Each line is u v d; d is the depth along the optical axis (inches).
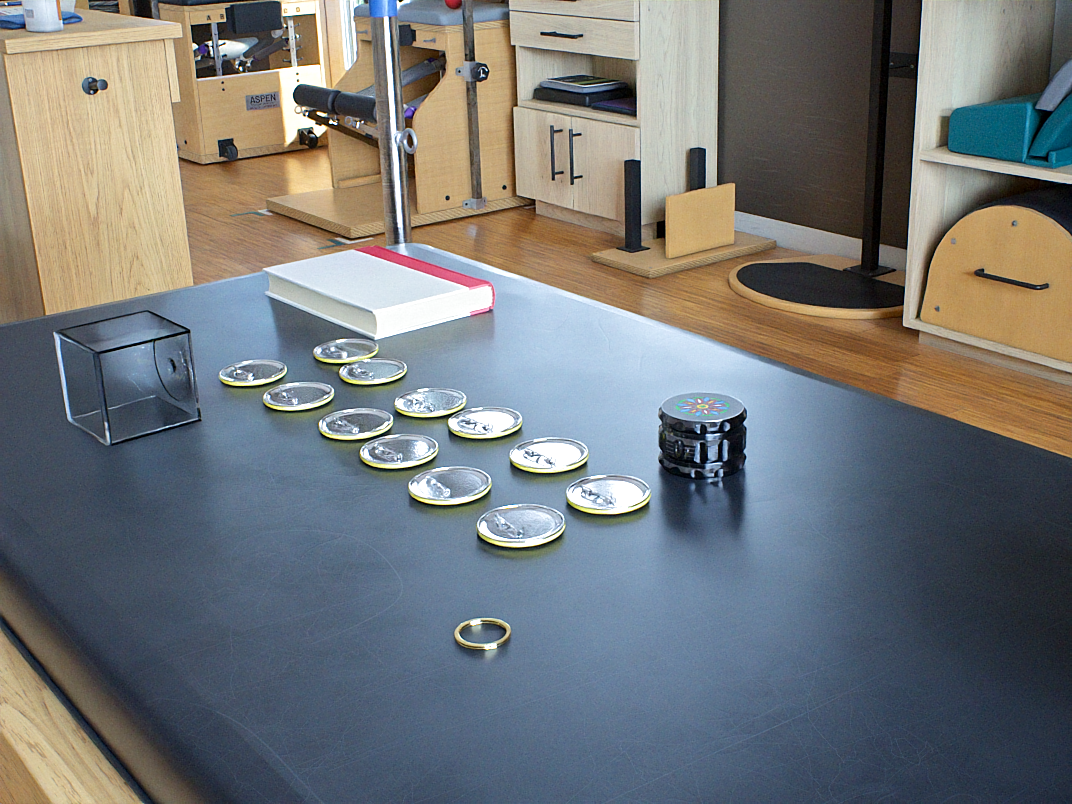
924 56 119.07
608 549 35.13
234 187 205.38
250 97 223.55
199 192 202.88
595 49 161.81
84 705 32.47
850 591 32.70
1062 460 39.42
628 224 159.46
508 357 49.29
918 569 33.61
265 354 50.49
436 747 27.40
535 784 26.19
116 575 34.68
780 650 30.36
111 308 56.64
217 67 219.82
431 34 176.20
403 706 28.79
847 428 42.10
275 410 45.12
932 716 27.84
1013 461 39.40
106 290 110.17
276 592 33.58
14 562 36.08
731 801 25.52
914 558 34.14
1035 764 26.26
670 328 51.91
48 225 106.12
